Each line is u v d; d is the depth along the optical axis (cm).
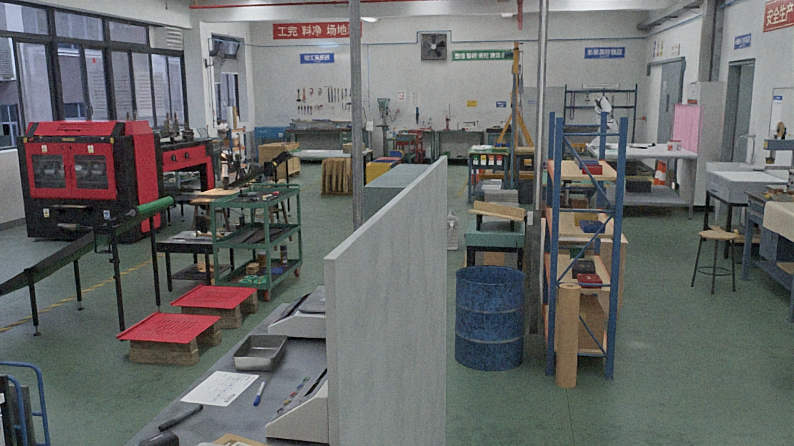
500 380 411.5
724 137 915.7
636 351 454.6
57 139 775.9
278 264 639.7
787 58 700.9
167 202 504.0
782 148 624.7
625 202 913.9
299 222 632.5
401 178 211.4
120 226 475.0
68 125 787.6
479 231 508.4
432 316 220.1
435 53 1591.5
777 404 377.0
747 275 616.4
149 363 442.6
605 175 399.8
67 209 791.3
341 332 104.9
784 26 709.6
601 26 1506.4
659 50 1354.2
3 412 306.1
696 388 398.0
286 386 199.4
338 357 103.5
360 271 116.6
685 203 899.2
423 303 197.7
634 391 394.9
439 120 1614.7
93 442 343.4
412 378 180.1
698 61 1053.9
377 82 1624.3
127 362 444.6
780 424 354.7
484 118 1594.1
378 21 1592.5
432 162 1637.4
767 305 547.1
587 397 387.8
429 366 215.8
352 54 120.4
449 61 1583.1
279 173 1352.0
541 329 495.5
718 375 415.6
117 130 771.9
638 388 398.7
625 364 433.4
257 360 209.1
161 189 844.3
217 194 755.1
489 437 344.4
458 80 1587.9
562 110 1514.0
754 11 804.8
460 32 1565.5
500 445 336.6
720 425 354.3
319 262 697.9
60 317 535.1
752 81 805.2
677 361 437.3
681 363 434.1
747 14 829.7
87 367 437.2
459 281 428.1
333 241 794.2
